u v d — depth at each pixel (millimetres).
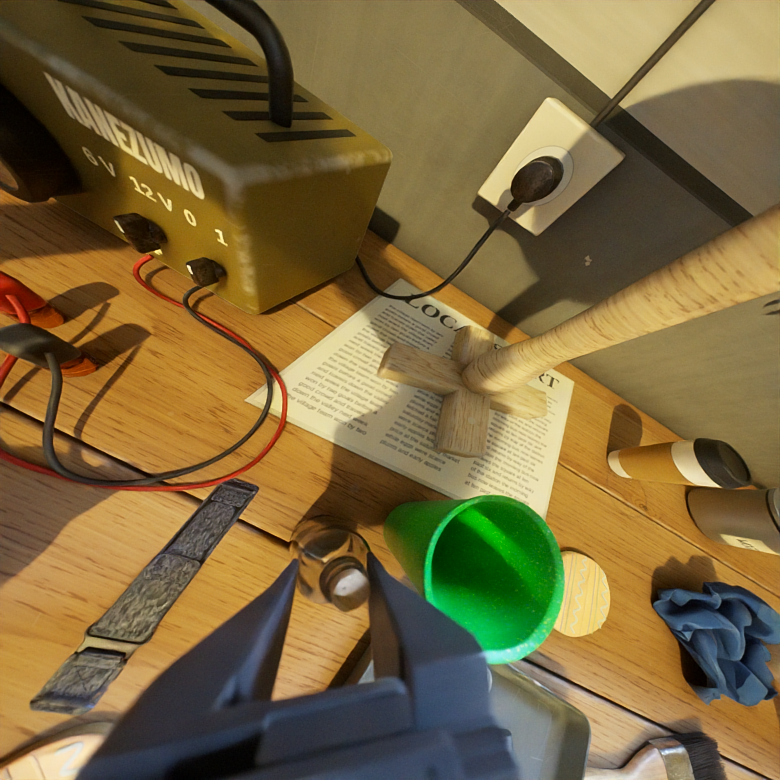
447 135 263
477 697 66
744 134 192
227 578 165
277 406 219
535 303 370
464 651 70
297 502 197
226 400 210
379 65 243
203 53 155
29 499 149
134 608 143
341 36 238
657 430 432
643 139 213
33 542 143
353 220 226
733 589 285
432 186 305
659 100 195
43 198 170
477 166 273
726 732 244
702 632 264
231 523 177
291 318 266
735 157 201
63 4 128
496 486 265
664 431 439
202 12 266
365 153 178
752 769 240
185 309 228
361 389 256
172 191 145
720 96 184
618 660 236
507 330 398
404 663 71
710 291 119
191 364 212
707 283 118
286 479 201
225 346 228
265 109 154
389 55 235
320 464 215
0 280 150
